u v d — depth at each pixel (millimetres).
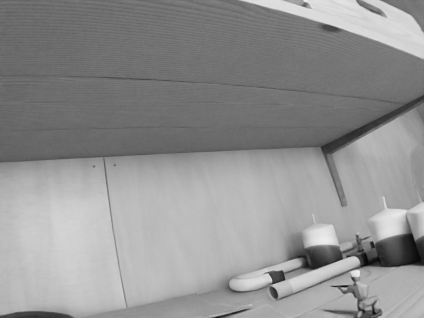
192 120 466
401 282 303
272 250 625
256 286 460
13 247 428
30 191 473
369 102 534
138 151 560
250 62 332
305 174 753
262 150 723
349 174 829
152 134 490
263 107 469
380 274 369
